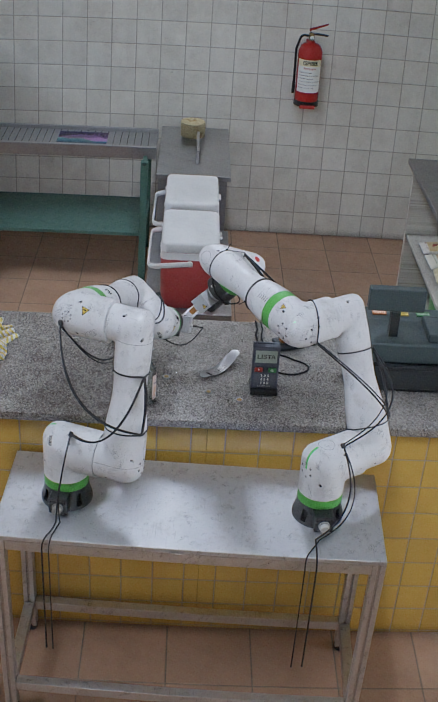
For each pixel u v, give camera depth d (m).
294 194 6.743
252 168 6.653
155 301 3.304
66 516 3.089
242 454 3.389
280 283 6.230
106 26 6.188
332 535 3.085
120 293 3.150
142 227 5.938
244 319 5.817
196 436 3.352
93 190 6.718
